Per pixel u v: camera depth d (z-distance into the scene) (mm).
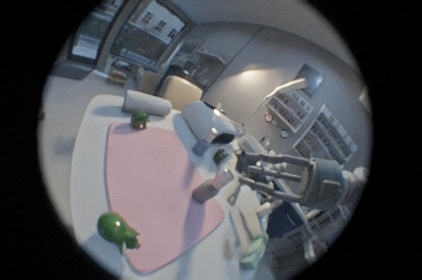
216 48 1420
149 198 102
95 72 1101
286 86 455
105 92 1059
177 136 258
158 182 131
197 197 143
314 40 412
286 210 521
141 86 1508
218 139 413
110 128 129
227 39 1282
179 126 311
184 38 2123
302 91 708
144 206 89
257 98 1051
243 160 374
